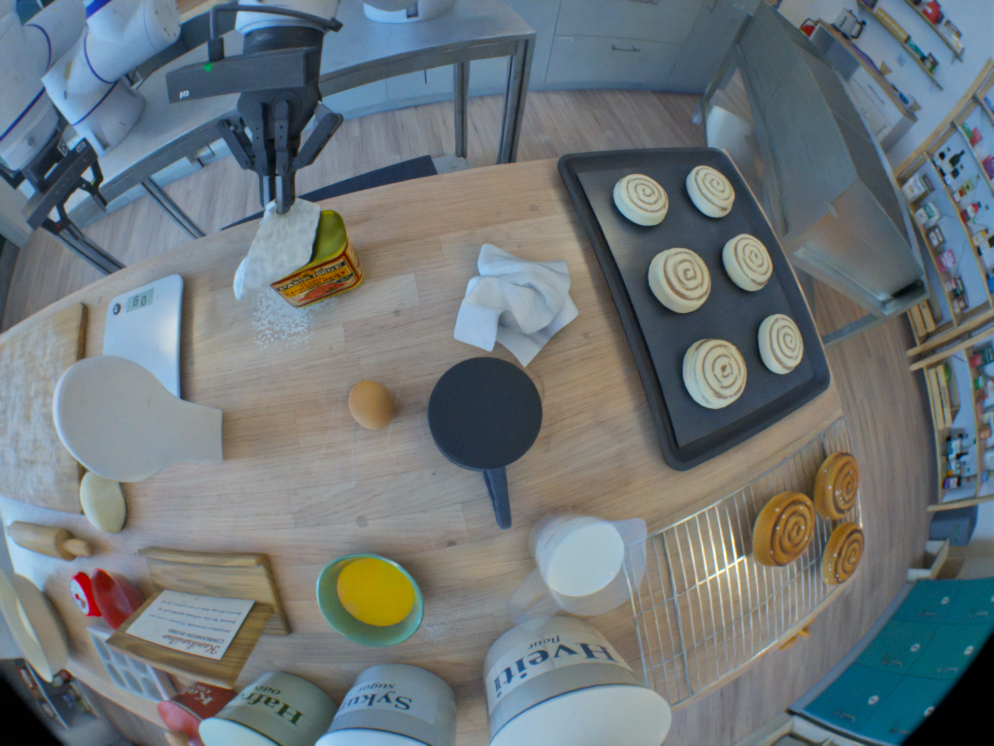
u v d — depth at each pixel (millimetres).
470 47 603
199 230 1202
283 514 321
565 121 1754
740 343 401
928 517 939
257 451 342
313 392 370
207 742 98
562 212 460
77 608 193
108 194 487
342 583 280
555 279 370
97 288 397
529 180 477
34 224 199
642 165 497
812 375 388
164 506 303
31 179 196
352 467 345
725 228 463
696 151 500
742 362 363
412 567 311
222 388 363
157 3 340
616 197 449
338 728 149
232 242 430
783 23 1042
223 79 188
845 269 802
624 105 1844
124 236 1446
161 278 408
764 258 410
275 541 309
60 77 279
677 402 374
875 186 737
